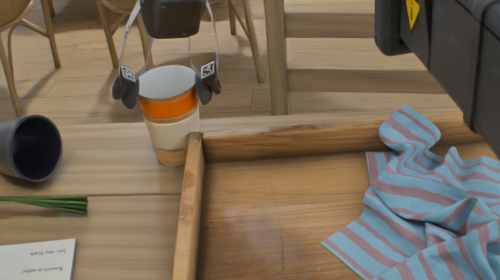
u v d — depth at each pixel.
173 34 0.598
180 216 0.664
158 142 0.792
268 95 2.328
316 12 1.171
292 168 0.772
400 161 0.717
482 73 0.174
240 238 0.685
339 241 0.667
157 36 0.649
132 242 0.709
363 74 1.213
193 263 0.635
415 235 0.649
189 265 0.610
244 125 0.874
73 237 0.722
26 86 2.552
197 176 0.718
